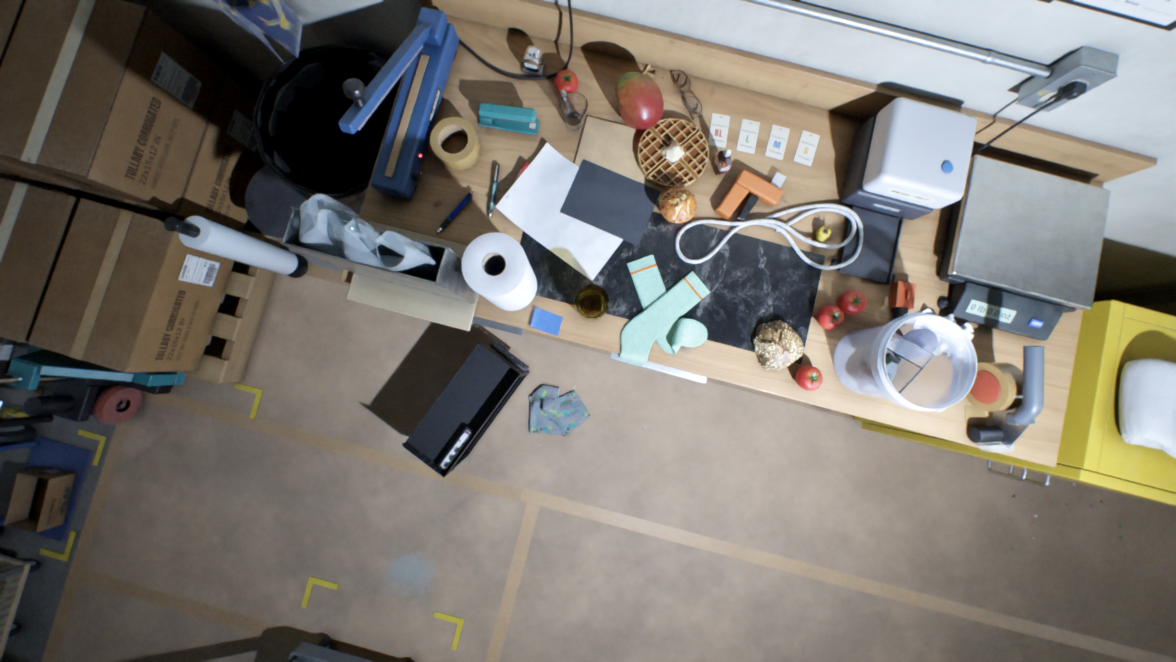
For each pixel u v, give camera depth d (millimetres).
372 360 1921
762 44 948
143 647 1830
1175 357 1037
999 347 1028
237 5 1064
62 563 1855
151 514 1870
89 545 1859
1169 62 748
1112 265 1451
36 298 1516
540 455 1892
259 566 1855
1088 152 977
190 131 1500
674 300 1027
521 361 1752
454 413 1619
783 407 1908
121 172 1322
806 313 1033
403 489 1880
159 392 1806
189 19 1434
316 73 1362
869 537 1868
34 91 1251
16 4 1277
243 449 1892
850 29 856
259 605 1843
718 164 1023
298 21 1254
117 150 1296
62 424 1898
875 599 1849
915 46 854
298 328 1931
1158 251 1303
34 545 1860
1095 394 1033
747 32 928
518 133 1065
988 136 1013
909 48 862
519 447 1894
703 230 1047
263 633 1835
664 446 1895
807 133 1066
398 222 1049
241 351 1861
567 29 1031
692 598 1848
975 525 1872
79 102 1249
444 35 1017
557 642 1834
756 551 1862
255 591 1848
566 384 1914
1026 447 1011
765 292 1037
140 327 1501
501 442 1895
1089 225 987
